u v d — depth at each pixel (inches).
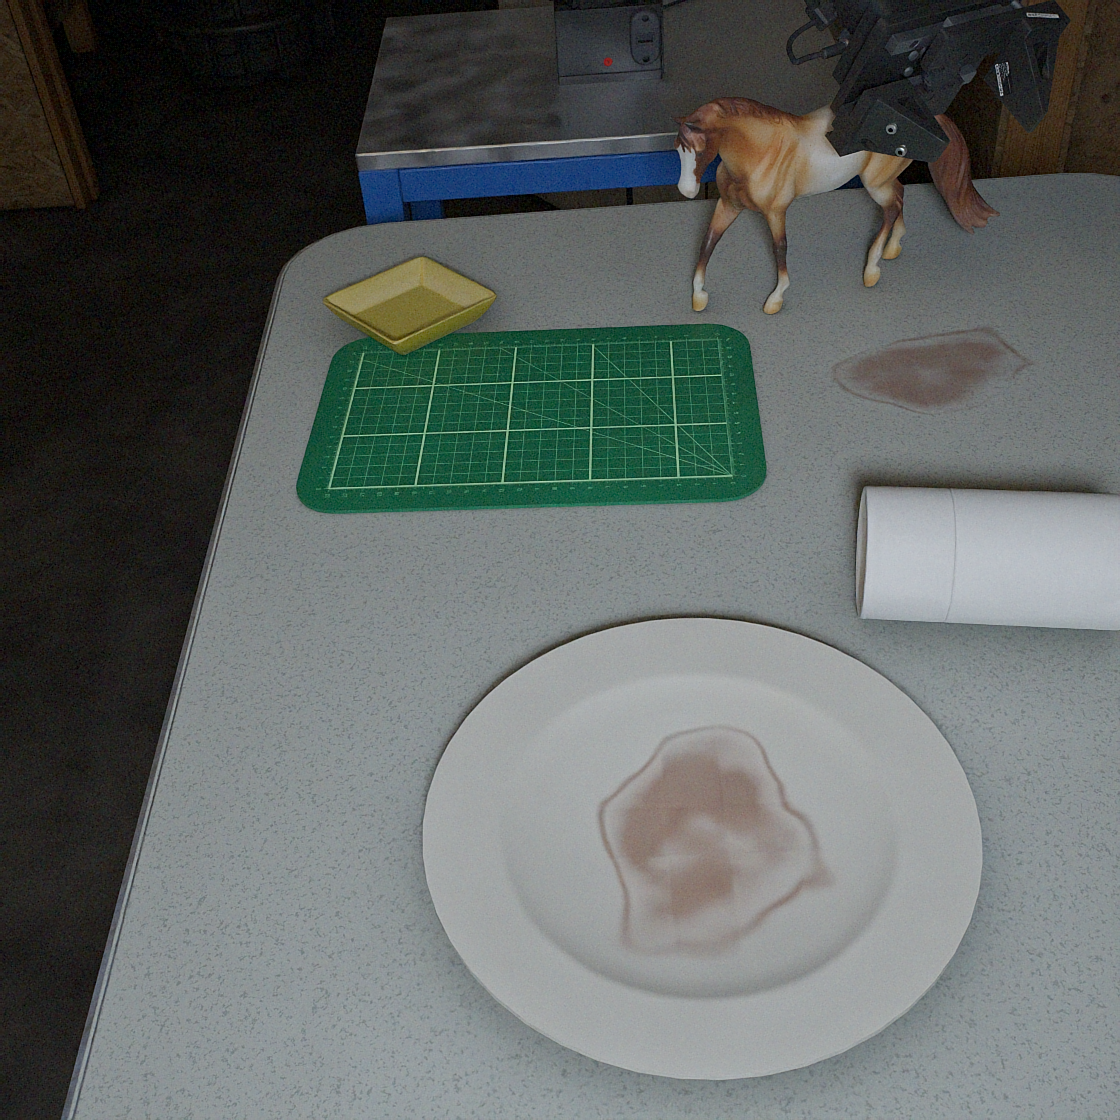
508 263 37.37
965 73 31.50
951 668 24.95
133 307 94.60
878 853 21.53
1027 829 22.17
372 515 29.42
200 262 98.91
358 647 26.37
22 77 99.77
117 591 72.05
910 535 24.30
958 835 21.30
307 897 22.08
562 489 29.53
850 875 21.45
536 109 46.74
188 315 93.30
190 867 22.68
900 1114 18.75
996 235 36.79
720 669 24.48
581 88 47.85
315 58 127.56
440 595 27.35
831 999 19.39
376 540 28.78
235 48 119.32
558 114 46.31
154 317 93.39
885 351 32.92
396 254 38.17
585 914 21.22
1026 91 30.12
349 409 32.36
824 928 20.76
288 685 25.72
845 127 29.76
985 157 74.65
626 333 34.11
